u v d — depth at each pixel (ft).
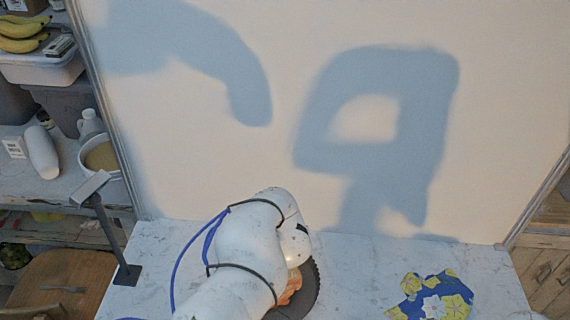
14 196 4.666
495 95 2.728
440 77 2.670
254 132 3.122
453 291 3.342
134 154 3.391
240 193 3.618
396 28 2.467
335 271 3.574
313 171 3.357
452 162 3.167
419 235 3.821
